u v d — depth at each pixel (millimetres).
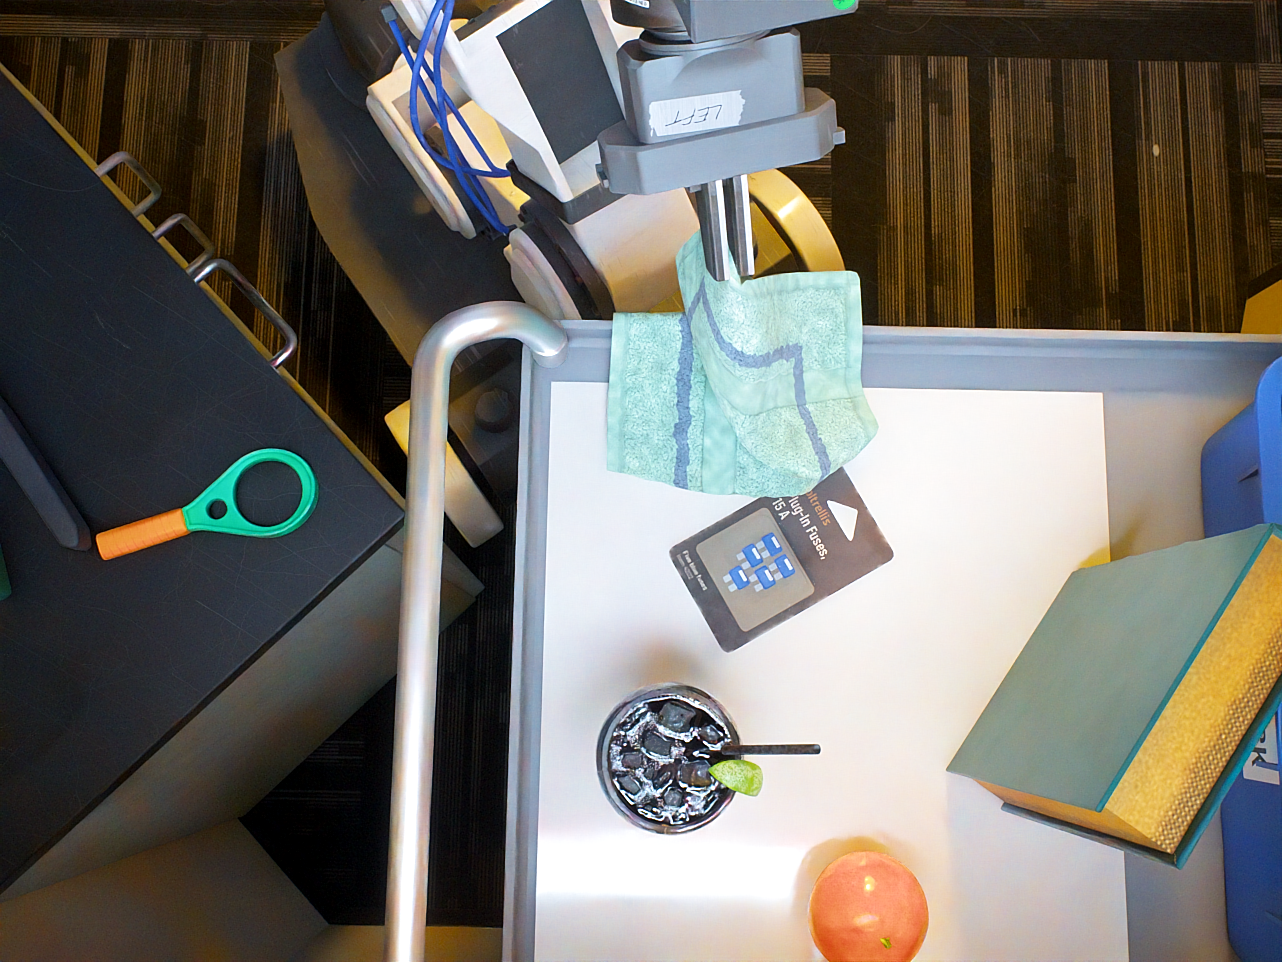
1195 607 558
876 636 769
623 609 771
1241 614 540
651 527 780
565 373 799
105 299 882
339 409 1661
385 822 1572
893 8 1765
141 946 1035
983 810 752
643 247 1070
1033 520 782
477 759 1586
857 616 771
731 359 705
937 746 758
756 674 765
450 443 1526
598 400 793
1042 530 781
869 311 1690
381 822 1572
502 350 1484
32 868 892
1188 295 1697
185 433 866
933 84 1746
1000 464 788
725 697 762
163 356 875
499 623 1615
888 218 1712
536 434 791
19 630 843
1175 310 1694
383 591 1063
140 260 887
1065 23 1763
